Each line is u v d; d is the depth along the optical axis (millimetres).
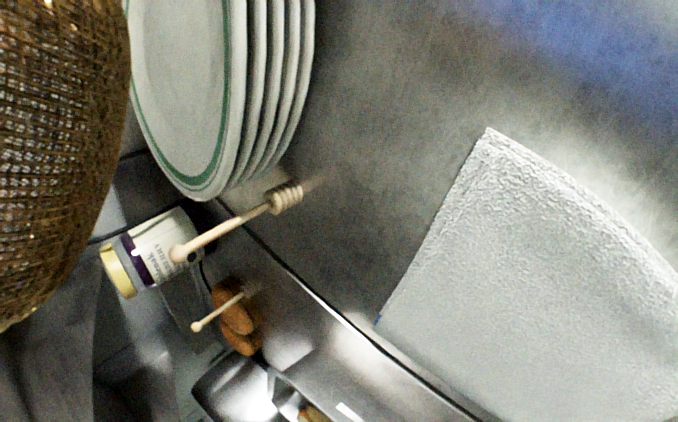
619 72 67
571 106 87
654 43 52
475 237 135
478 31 97
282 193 203
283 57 131
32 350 235
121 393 606
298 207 230
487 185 120
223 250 402
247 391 534
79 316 315
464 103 116
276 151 182
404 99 134
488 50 98
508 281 134
